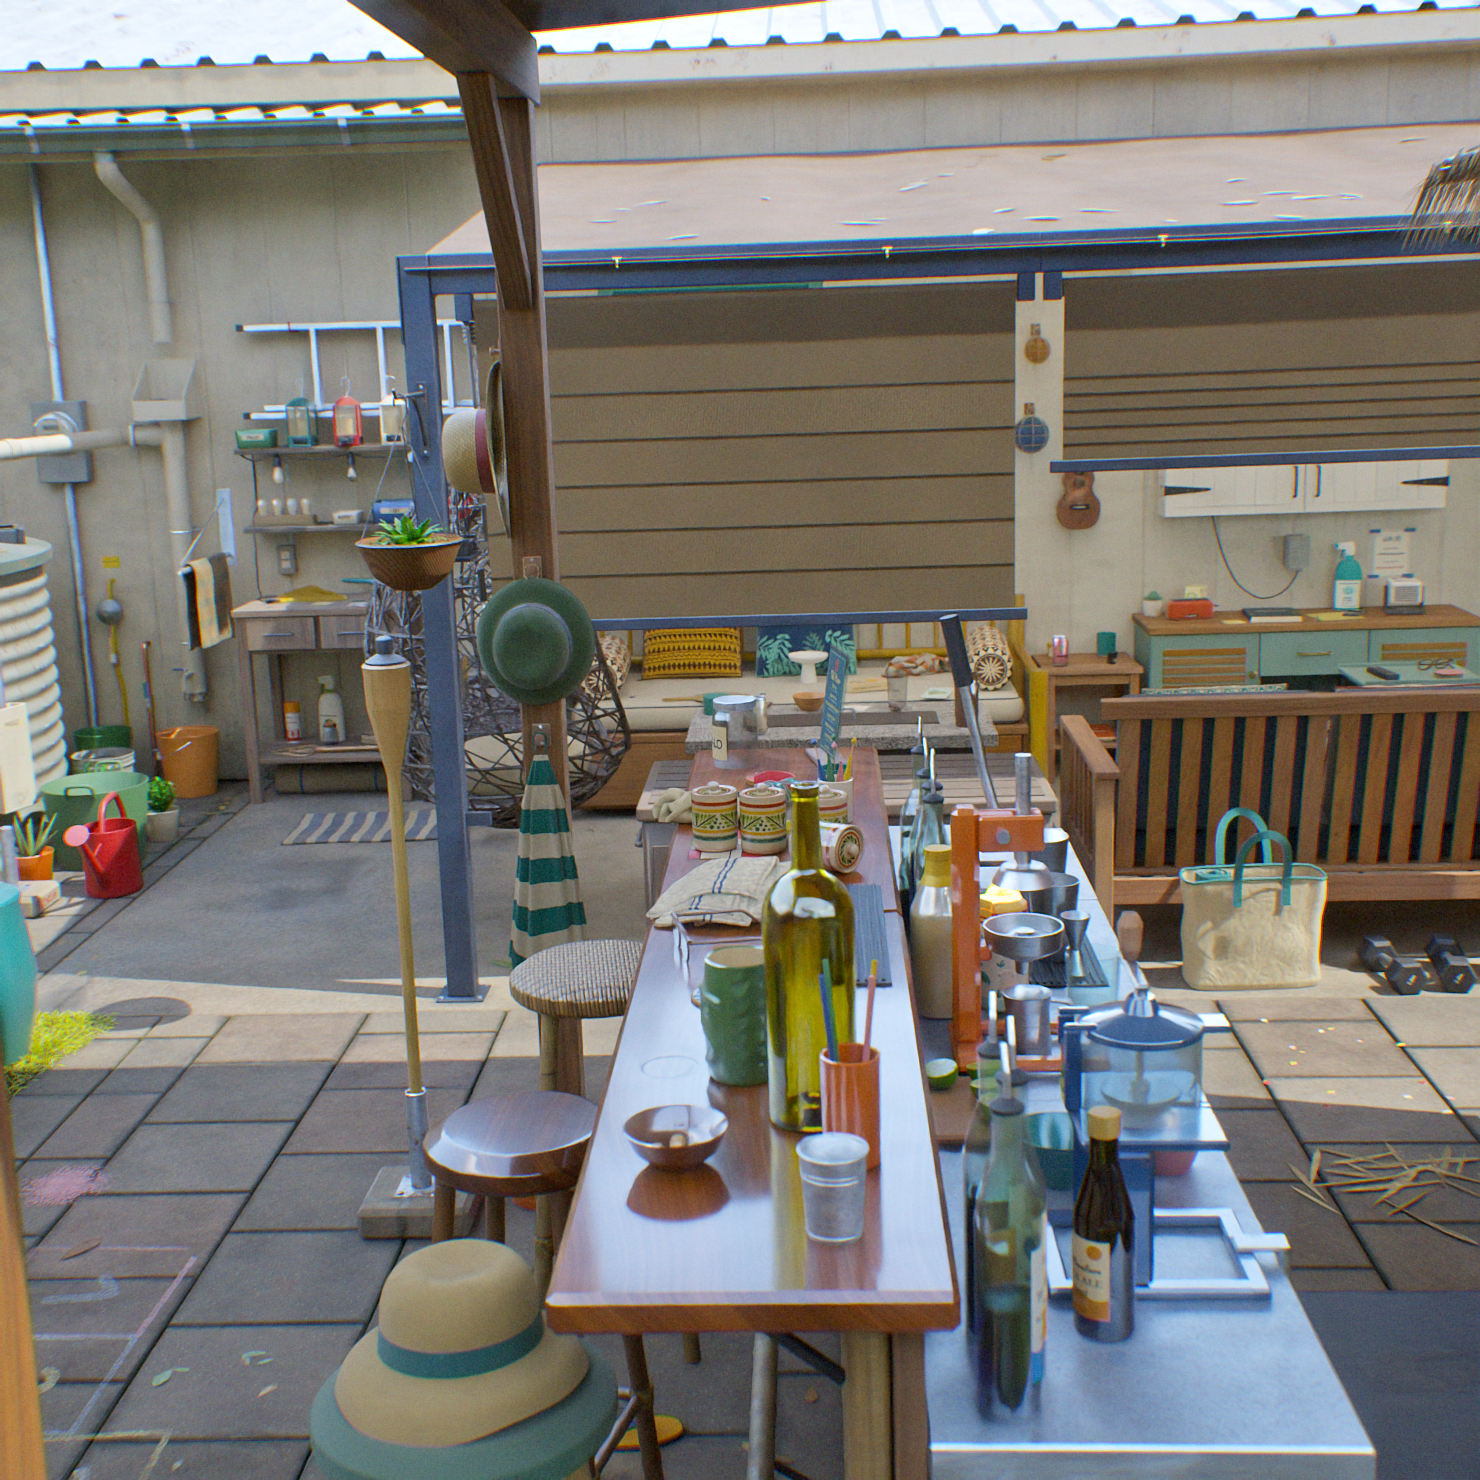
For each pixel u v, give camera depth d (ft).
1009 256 16.927
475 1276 7.022
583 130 26.191
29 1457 4.580
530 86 13.280
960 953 8.741
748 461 17.436
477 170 12.407
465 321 17.424
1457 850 18.665
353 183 26.483
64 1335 12.572
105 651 28.027
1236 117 25.765
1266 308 16.937
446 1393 6.855
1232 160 22.592
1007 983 9.392
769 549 17.604
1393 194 19.442
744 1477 10.737
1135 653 27.125
